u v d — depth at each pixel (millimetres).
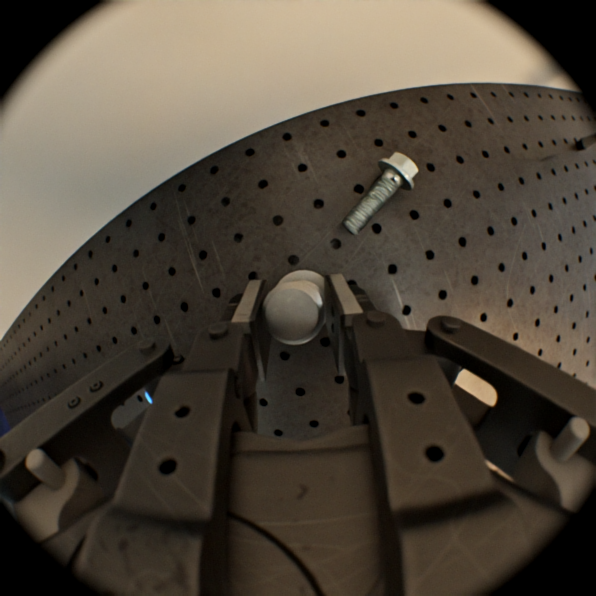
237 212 140
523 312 123
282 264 140
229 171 138
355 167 130
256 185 137
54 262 150
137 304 154
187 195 143
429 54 83
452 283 129
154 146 106
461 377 132
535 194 113
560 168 105
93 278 158
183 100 84
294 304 75
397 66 95
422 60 89
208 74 75
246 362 61
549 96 95
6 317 164
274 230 138
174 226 146
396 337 51
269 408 149
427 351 53
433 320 56
